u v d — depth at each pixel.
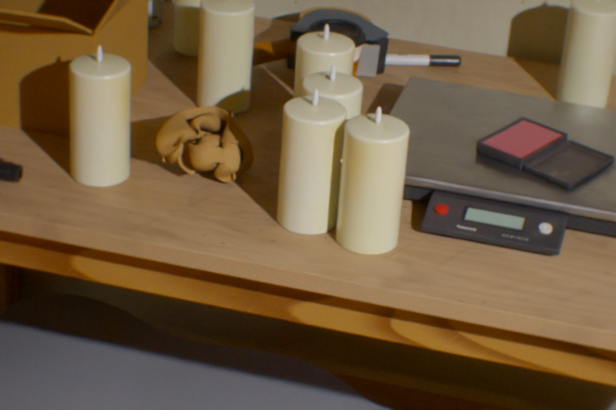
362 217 1.803
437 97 2.125
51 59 2.001
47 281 2.854
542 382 2.672
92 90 1.867
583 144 2.023
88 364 2.421
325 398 2.382
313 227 1.855
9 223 1.861
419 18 2.420
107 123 1.891
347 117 1.875
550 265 1.833
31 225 1.854
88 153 1.910
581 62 2.197
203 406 2.343
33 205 1.880
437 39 2.428
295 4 2.464
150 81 2.225
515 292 1.774
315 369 2.450
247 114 2.148
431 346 1.844
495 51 2.412
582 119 2.092
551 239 1.848
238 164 1.935
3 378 2.372
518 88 2.288
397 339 1.852
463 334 1.824
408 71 2.317
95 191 1.922
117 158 1.923
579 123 2.080
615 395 2.646
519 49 2.400
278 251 1.821
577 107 2.126
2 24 1.993
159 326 2.834
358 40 2.122
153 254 1.826
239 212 1.899
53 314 2.540
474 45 2.417
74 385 2.369
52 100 2.029
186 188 1.945
